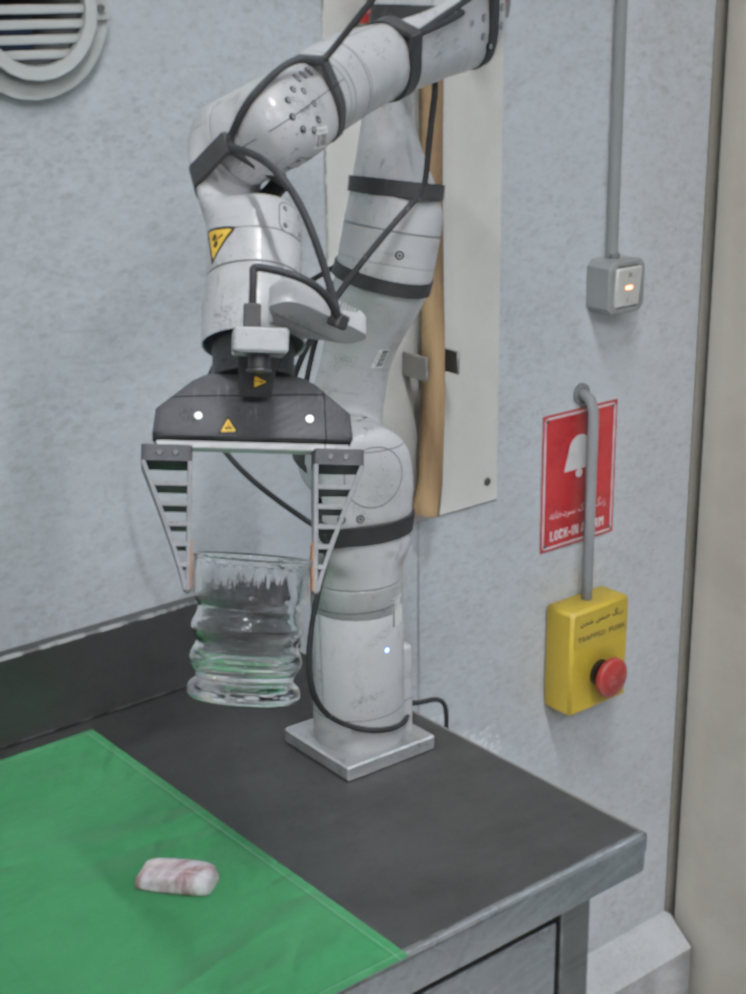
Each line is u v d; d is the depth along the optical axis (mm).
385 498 1415
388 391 1863
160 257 1618
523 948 1344
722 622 2305
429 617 2009
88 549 1648
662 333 2173
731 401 2204
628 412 2167
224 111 1104
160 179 1595
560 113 1941
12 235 1504
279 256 1073
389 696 1484
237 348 989
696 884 2464
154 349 1640
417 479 1906
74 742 1551
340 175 1738
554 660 2159
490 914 1257
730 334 2180
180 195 1615
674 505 2286
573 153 1973
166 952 1206
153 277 1618
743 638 2279
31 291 1532
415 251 1369
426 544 1973
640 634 2309
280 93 1086
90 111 1526
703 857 2439
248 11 1614
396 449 1408
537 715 2199
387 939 1221
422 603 1994
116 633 1594
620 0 1939
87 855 1345
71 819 1405
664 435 2231
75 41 1476
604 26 1954
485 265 1916
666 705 2396
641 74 2019
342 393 1448
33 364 1553
